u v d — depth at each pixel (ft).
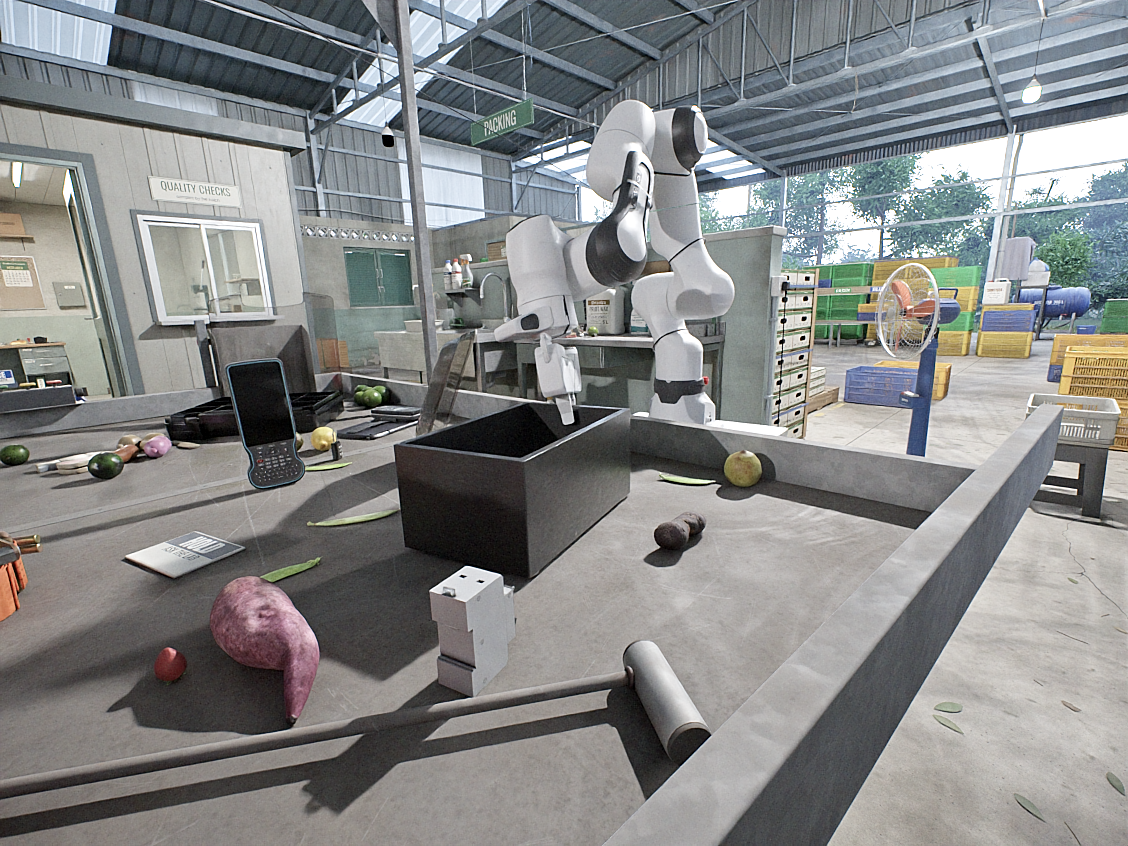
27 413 4.662
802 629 1.586
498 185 38.820
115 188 12.946
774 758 0.874
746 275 7.807
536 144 37.044
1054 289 35.241
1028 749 3.906
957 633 5.256
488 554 1.966
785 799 0.904
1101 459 7.627
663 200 3.715
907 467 2.424
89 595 1.925
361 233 31.818
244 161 14.776
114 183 12.921
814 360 27.745
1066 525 7.551
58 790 1.129
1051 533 7.321
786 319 9.765
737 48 26.910
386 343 12.054
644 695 1.245
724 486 2.816
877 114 30.965
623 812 1.037
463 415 4.825
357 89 25.151
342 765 1.166
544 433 2.867
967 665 4.803
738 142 35.409
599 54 28.885
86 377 23.653
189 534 2.398
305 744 1.227
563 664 1.468
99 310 13.468
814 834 1.054
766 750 0.890
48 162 12.042
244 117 27.082
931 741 4.005
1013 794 3.563
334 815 1.051
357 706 1.339
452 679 1.378
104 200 12.836
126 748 1.233
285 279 15.950
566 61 28.904
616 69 30.617
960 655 4.937
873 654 1.149
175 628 1.702
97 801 1.100
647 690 1.242
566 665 1.464
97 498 2.970
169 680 1.432
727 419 8.464
